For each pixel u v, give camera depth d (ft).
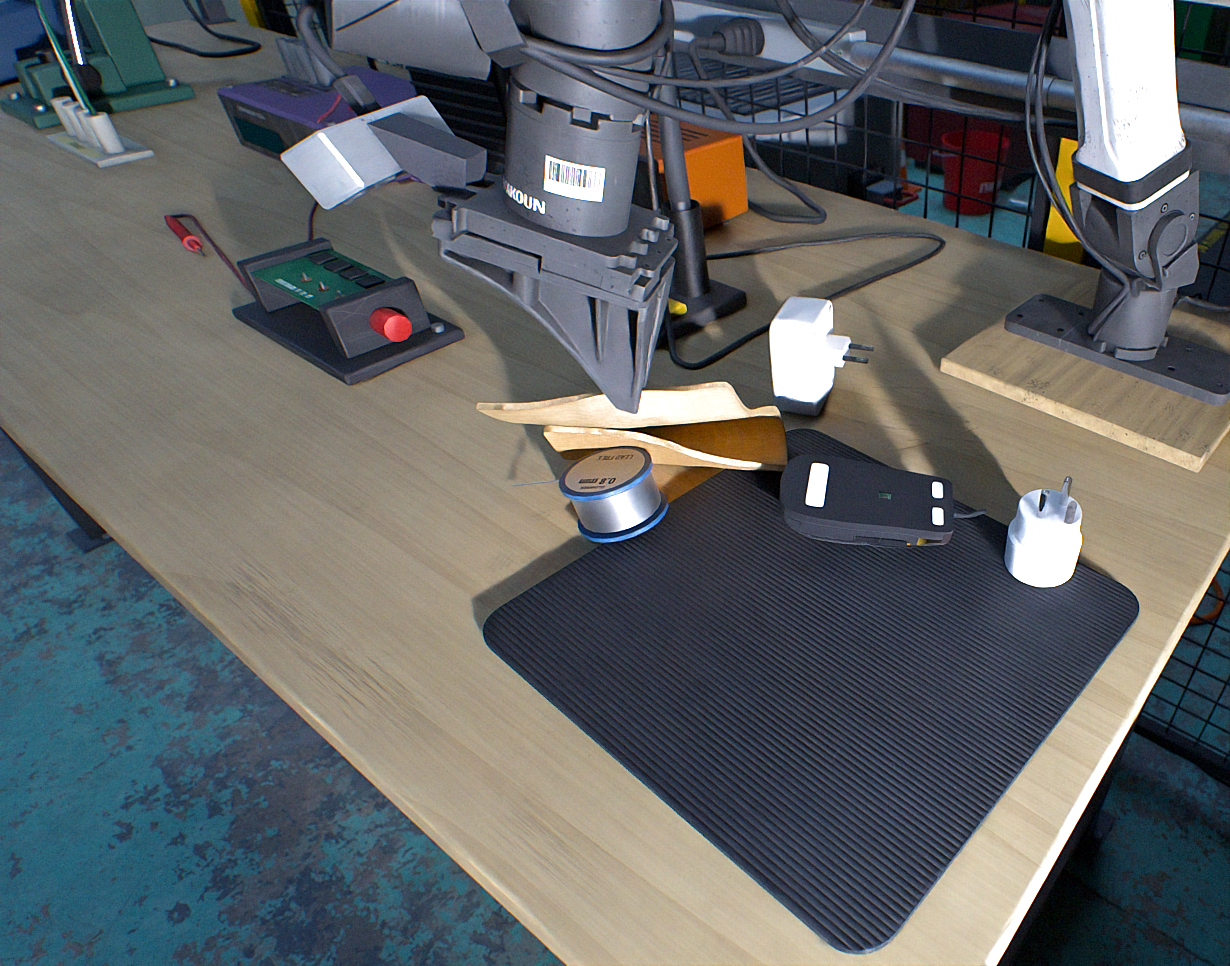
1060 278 2.569
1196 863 4.232
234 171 3.085
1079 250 3.092
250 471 1.723
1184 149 1.752
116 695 4.680
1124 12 1.494
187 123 3.512
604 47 1.072
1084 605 1.519
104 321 2.177
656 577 1.520
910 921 1.079
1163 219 1.835
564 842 1.137
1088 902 4.050
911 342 2.295
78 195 2.847
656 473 1.785
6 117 3.543
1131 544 1.682
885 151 5.372
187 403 1.903
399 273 2.480
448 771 1.212
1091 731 1.324
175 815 4.150
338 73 1.196
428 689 1.322
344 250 2.588
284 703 4.700
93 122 3.031
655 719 1.281
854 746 1.262
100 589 5.292
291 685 1.314
